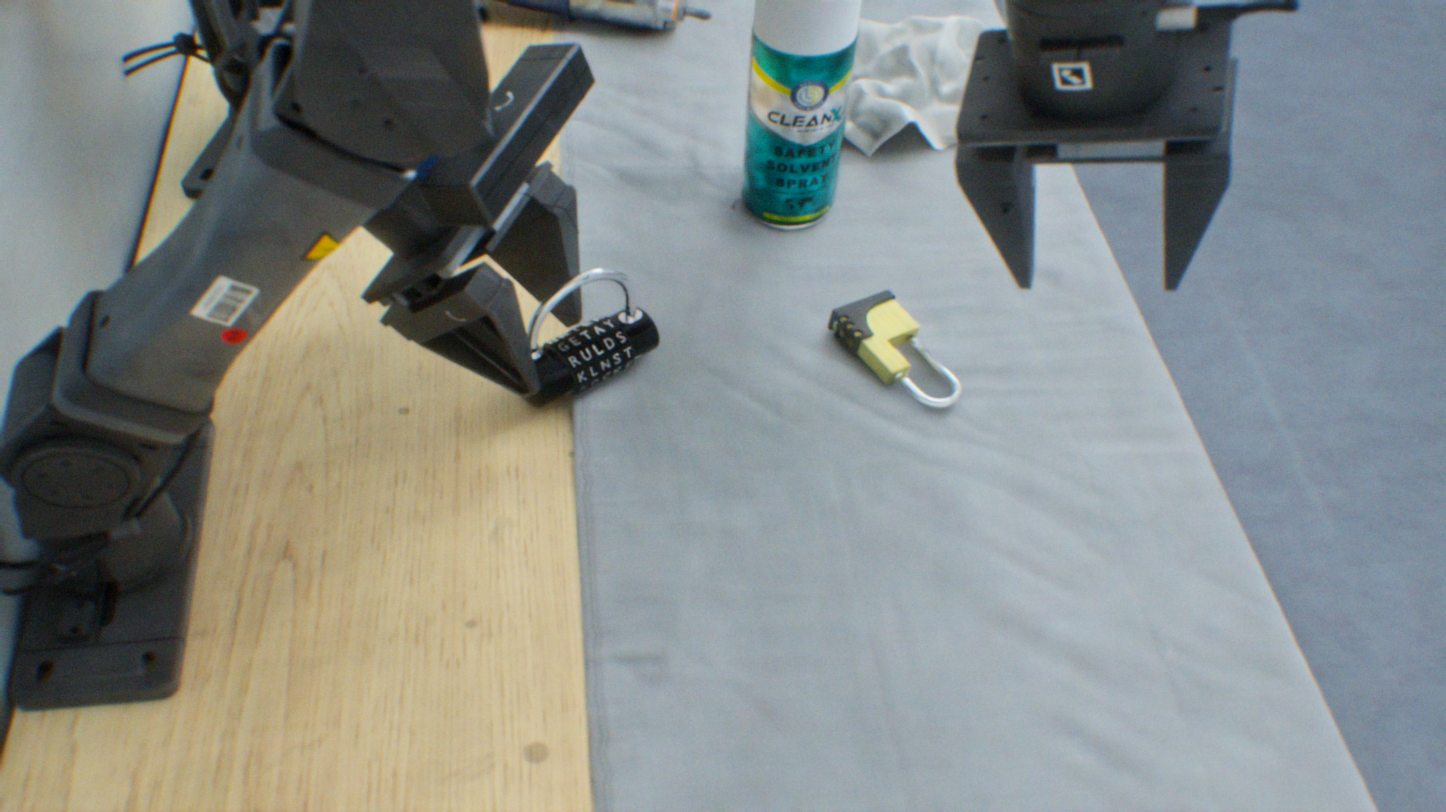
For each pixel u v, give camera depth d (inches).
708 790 24.45
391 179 19.49
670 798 24.33
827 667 26.26
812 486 29.34
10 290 27.38
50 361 23.67
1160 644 26.81
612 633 26.67
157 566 26.75
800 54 30.72
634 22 40.52
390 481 29.20
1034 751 25.14
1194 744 25.33
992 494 29.31
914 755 25.03
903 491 29.31
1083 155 21.53
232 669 25.96
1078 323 33.01
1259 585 27.74
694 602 27.22
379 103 18.22
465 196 23.31
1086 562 28.13
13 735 24.91
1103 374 31.84
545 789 24.43
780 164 33.37
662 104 38.87
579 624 26.83
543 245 29.10
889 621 27.02
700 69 40.12
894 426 30.59
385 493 28.97
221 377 22.41
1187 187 21.91
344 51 17.48
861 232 35.20
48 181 29.75
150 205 35.37
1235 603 27.41
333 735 25.06
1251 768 25.01
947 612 27.20
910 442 30.28
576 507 28.80
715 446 30.06
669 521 28.60
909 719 25.53
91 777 24.38
